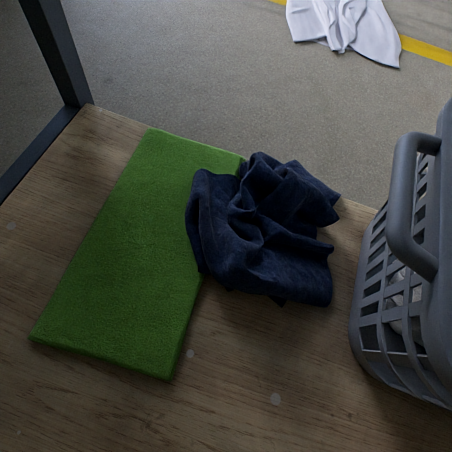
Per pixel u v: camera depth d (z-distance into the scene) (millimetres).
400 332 401
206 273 418
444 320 209
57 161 477
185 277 415
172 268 420
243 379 380
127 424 343
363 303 388
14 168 464
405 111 934
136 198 458
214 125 797
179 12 988
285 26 1039
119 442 335
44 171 466
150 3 986
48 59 455
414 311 262
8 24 850
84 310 380
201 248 421
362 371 405
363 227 506
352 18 1072
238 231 427
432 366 233
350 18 1071
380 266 473
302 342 410
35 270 401
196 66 886
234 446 349
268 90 886
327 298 426
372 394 395
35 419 333
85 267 403
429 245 271
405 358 275
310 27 1038
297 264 431
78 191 460
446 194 260
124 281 403
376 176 801
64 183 462
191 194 435
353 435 371
